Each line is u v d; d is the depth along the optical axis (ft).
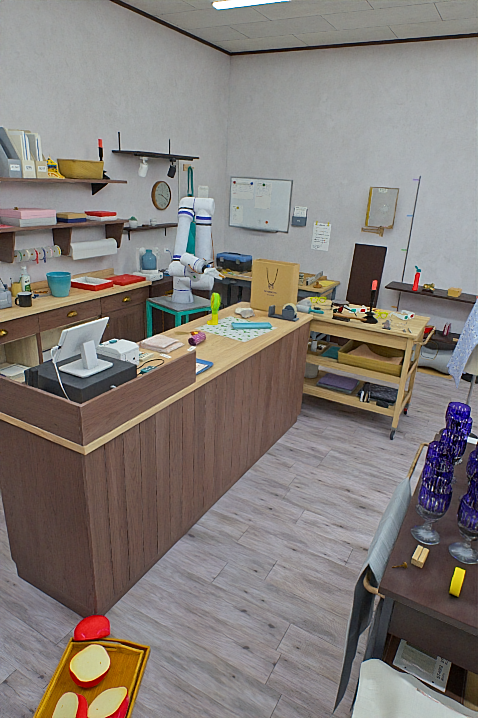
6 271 11.559
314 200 17.560
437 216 15.704
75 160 11.681
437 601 3.924
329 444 11.540
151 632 6.600
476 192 14.962
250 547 8.206
